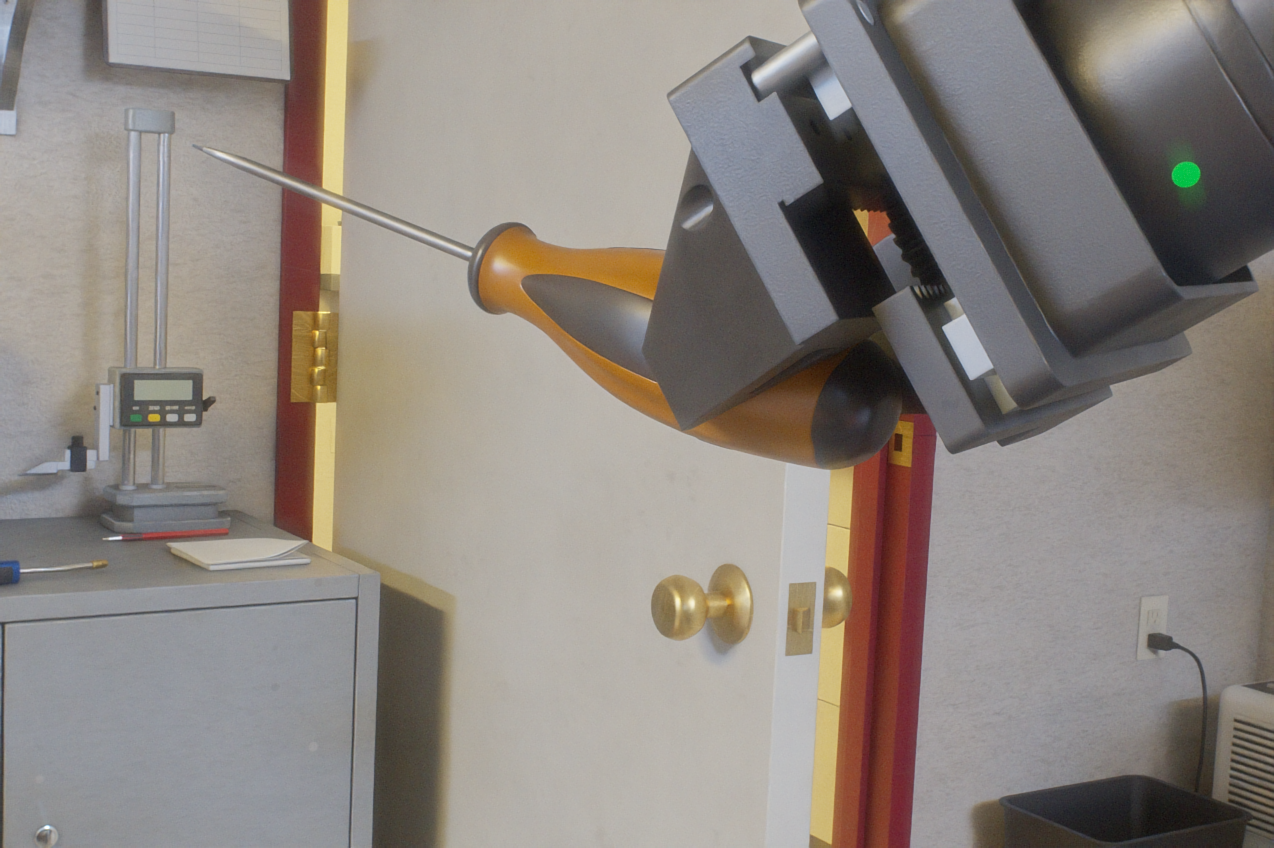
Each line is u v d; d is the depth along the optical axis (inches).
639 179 60.74
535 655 68.04
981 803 115.50
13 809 63.94
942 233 9.82
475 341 72.58
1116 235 9.80
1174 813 116.83
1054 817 115.10
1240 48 9.92
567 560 65.65
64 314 80.32
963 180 10.09
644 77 60.38
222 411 84.84
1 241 78.49
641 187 60.63
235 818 68.62
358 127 83.90
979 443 10.81
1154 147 10.23
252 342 85.28
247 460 85.79
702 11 57.10
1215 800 114.36
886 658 110.64
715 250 10.99
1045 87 9.92
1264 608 128.63
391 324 80.51
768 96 10.35
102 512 82.24
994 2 10.01
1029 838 110.03
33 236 79.21
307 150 85.23
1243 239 10.61
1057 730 118.63
